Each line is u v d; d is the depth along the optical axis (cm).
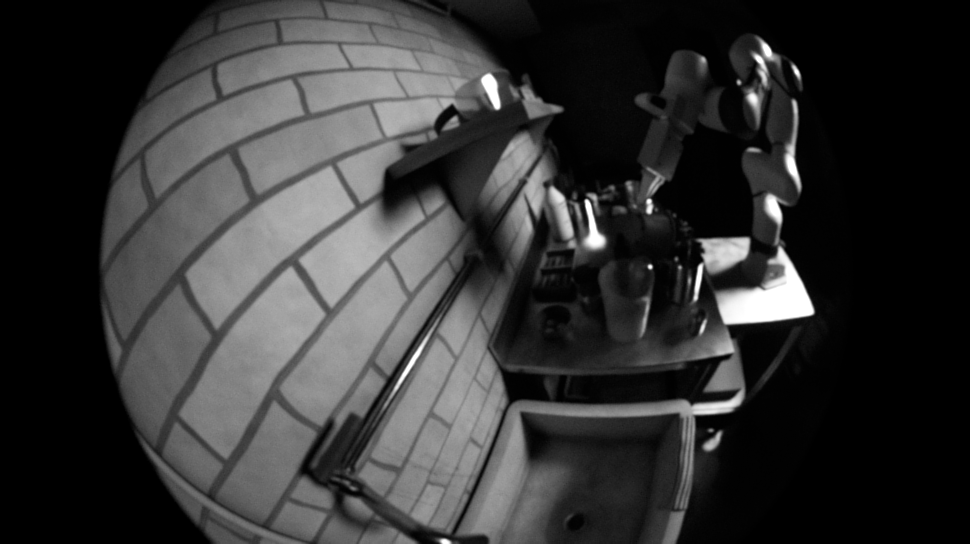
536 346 54.5
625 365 39.4
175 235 7.8
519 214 78.4
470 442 40.9
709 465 41.7
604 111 171.8
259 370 14.7
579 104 177.7
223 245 12.9
